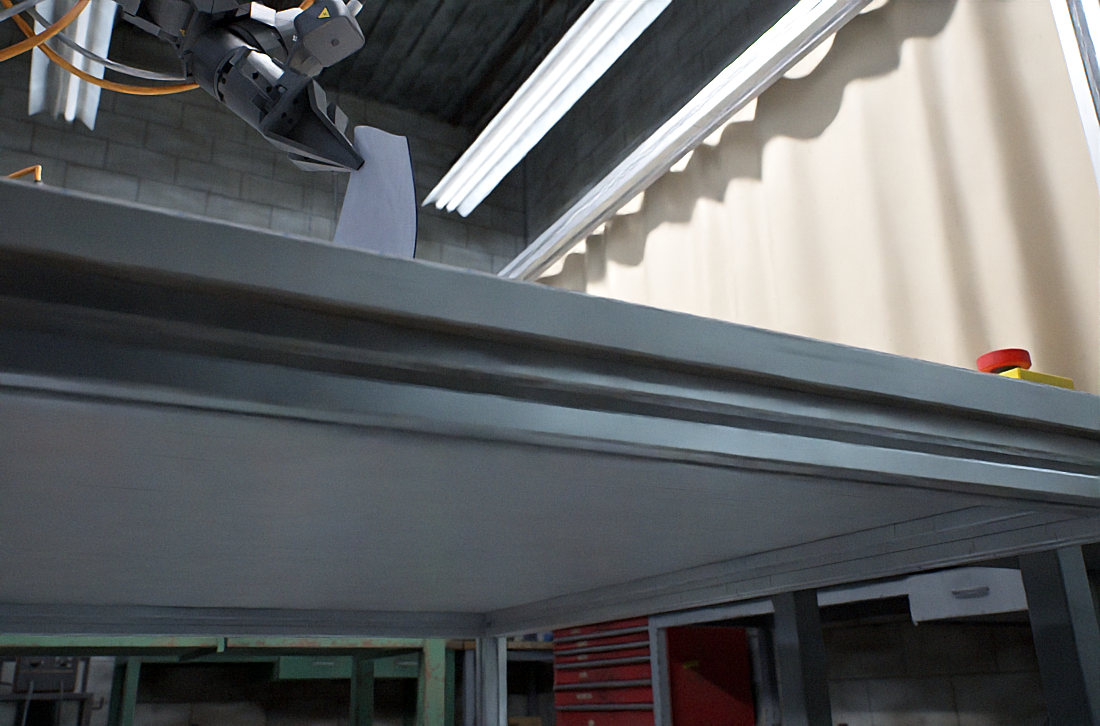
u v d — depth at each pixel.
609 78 6.422
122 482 0.656
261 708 5.257
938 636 3.545
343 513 0.782
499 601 1.486
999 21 0.964
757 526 0.895
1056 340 0.855
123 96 5.985
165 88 0.832
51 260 0.334
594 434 0.427
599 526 0.872
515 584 1.279
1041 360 0.853
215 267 0.357
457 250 6.858
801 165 1.199
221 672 5.216
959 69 0.993
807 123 1.209
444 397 0.397
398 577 1.178
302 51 0.817
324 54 0.830
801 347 0.494
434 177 6.963
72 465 0.608
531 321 0.418
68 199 0.339
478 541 0.934
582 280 1.682
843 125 1.140
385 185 0.757
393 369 0.400
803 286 1.154
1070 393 0.597
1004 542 0.794
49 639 1.822
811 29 1.136
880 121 1.084
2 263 0.331
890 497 0.779
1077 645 0.913
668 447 0.445
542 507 0.780
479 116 7.189
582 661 4.929
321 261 0.379
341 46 0.830
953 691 3.461
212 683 5.176
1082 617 0.929
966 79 0.978
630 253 1.548
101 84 0.790
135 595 1.282
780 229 1.198
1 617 1.327
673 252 1.419
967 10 0.985
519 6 6.042
